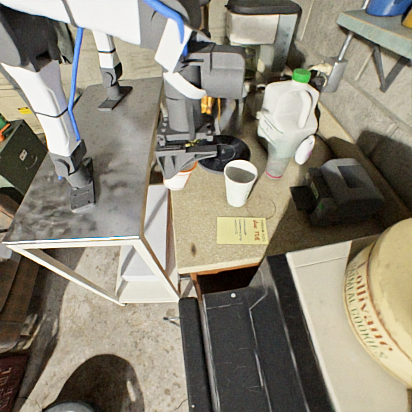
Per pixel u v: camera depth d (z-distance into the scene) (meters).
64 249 1.492
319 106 0.747
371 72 0.523
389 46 0.341
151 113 0.784
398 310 0.171
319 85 0.653
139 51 1.858
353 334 0.230
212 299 0.514
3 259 1.013
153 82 0.939
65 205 0.553
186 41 0.220
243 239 0.534
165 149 0.346
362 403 0.195
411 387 0.196
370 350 0.210
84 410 0.867
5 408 0.971
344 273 0.272
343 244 0.296
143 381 1.049
